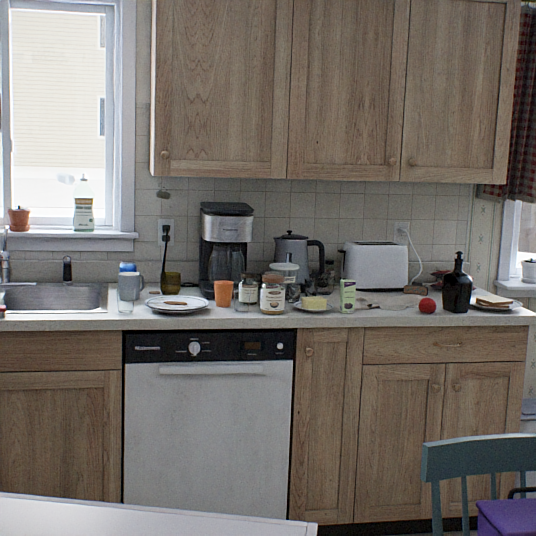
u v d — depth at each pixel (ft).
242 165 9.824
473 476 10.140
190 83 9.568
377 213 11.342
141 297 9.933
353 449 9.735
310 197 11.120
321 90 9.878
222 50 9.574
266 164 9.878
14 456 8.994
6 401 8.873
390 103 10.042
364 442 9.747
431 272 11.591
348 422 9.663
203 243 10.427
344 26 9.799
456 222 11.590
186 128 9.648
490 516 5.105
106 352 8.965
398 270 10.806
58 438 9.054
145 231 10.771
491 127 10.375
